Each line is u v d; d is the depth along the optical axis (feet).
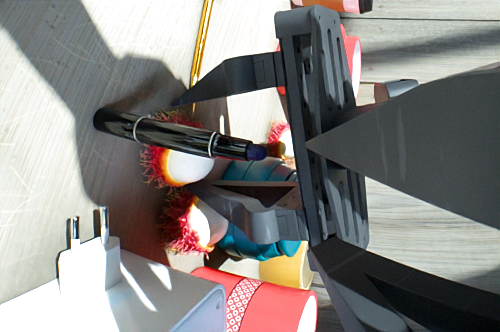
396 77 2.011
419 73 2.004
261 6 1.211
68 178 0.417
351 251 0.289
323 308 1.308
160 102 0.666
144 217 0.575
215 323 0.415
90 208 0.449
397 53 2.102
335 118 0.582
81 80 0.466
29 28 0.377
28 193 0.345
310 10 0.591
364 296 0.227
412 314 0.228
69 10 0.447
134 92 0.590
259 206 0.565
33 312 0.268
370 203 1.600
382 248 1.458
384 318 0.202
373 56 2.113
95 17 0.501
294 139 0.579
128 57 0.578
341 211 0.520
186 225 0.612
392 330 0.190
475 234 1.427
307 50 0.671
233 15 1.004
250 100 1.117
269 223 0.540
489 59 1.985
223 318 0.441
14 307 0.262
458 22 2.168
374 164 0.194
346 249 0.292
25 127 0.358
